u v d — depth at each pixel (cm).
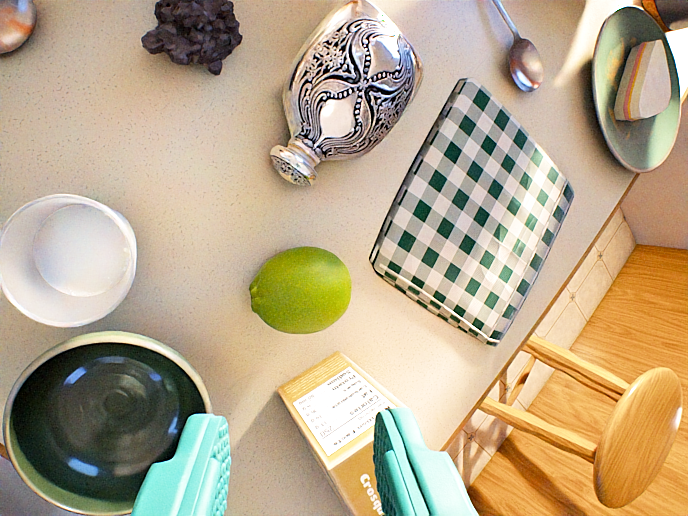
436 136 34.8
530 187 39.9
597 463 75.7
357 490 23.2
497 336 40.7
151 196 26.8
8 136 22.8
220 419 11.8
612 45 42.0
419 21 33.1
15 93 22.6
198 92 27.1
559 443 88.0
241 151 28.8
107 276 22.7
